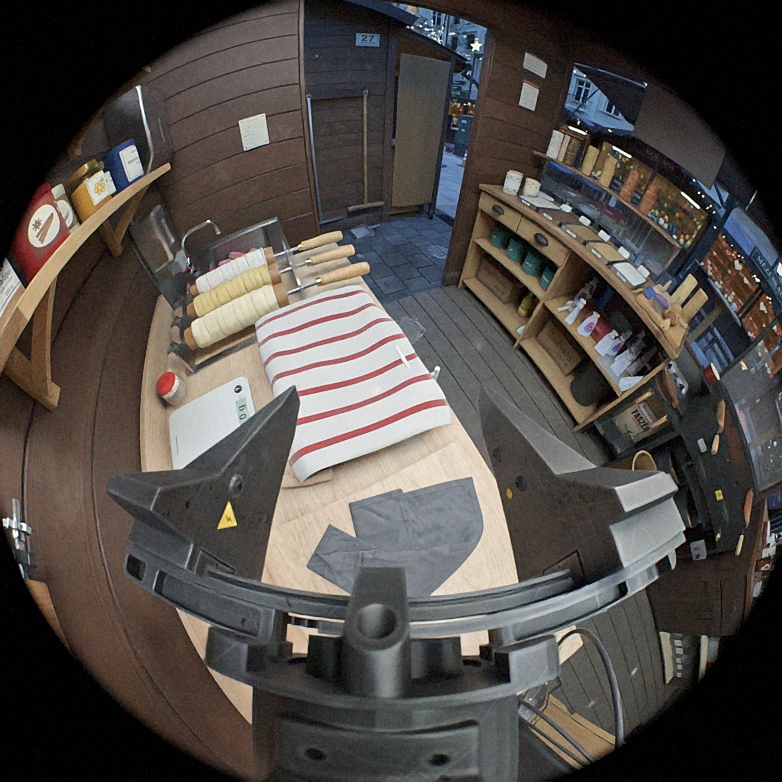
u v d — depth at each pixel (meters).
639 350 1.014
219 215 0.756
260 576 0.073
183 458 0.385
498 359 1.641
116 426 0.271
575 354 1.353
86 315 0.209
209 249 0.797
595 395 1.260
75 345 0.181
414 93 1.161
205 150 0.469
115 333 0.307
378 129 1.472
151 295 0.481
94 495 0.167
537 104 0.658
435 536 0.360
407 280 1.962
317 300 0.507
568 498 0.054
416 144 1.700
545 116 0.741
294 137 0.625
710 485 0.529
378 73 0.911
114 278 0.297
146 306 0.450
